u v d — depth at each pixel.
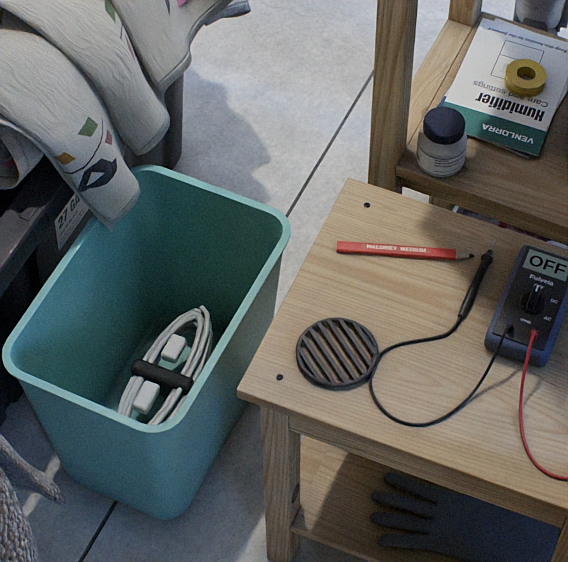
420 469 1.546
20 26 1.747
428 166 1.752
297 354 1.562
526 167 1.773
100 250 1.903
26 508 1.957
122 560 1.910
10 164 1.785
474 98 1.835
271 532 1.834
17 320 1.933
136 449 1.756
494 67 1.869
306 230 2.250
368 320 1.599
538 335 1.547
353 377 1.544
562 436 1.506
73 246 1.842
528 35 1.906
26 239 1.754
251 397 1.546
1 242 1.746
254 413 2.049
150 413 2.047
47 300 1.804
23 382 1.750
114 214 1.862
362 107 2.408
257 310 1.873
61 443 1.869
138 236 1.999
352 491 1.827
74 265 1.845
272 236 1.904
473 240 1.666
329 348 1.577
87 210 2.023
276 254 1.832
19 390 2.041
